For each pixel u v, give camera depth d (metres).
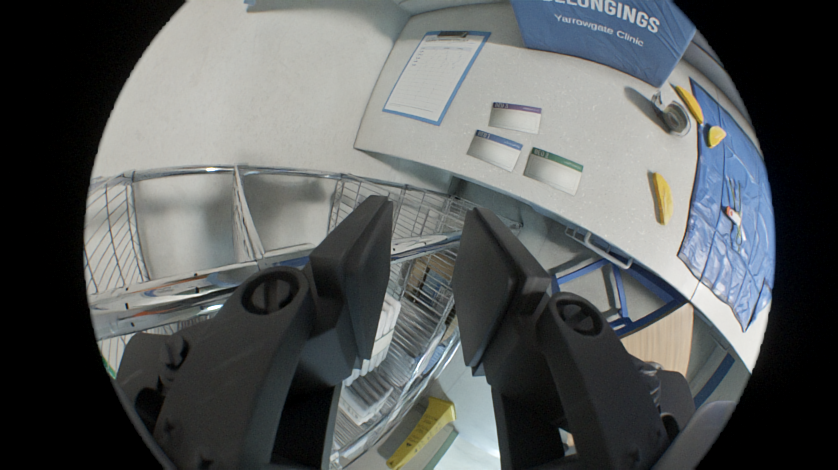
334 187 0.629
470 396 1.510
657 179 0.177
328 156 0.551
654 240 0.205
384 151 0.514
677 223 0.166
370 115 0.531
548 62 0.249
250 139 0.320
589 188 0.273
